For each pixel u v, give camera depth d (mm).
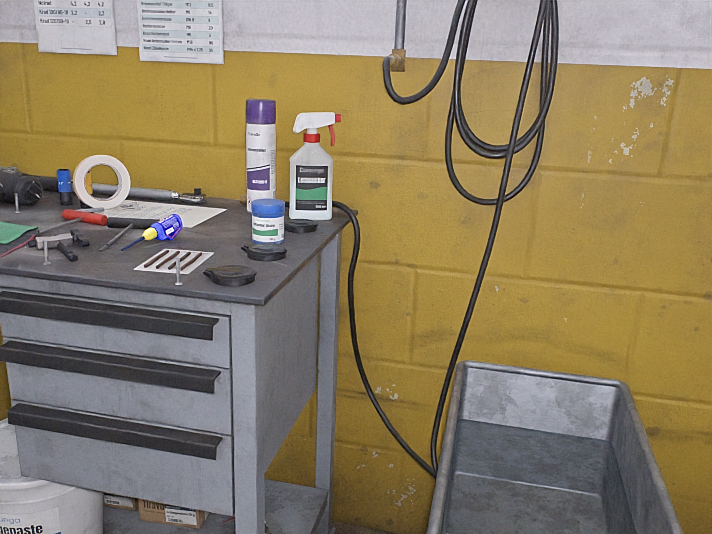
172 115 1554
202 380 1012
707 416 1474
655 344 1454
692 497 1538
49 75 1596
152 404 1081
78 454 1149
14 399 1151
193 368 1037
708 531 1554
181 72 1519
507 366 1416
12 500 1260
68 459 1158
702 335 1425
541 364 1527
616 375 1494
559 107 1357
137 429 1080
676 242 1382
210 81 1509
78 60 1568
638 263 1412
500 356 1544
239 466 1075
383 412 1584
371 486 1730
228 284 972
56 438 1150
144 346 1051
